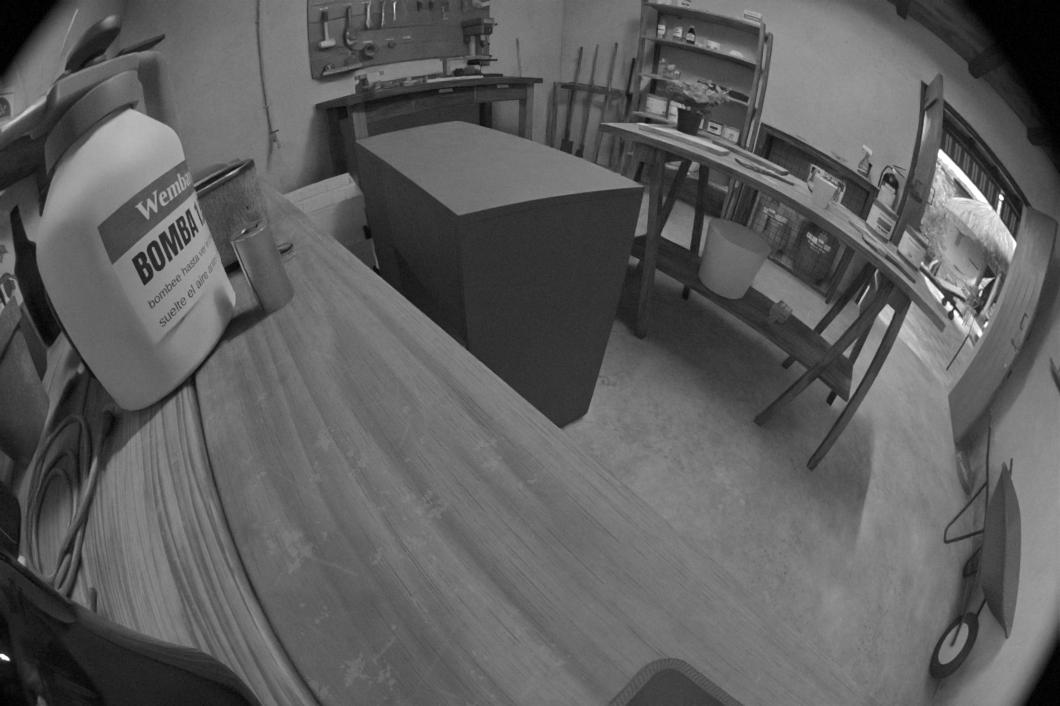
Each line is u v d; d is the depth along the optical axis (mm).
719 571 101
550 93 2786
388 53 1646
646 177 2823
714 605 94
